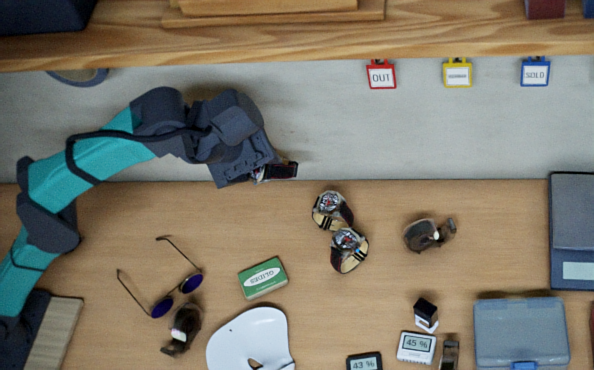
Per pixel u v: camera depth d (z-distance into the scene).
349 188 1.462
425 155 1.400
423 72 1.220
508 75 1.213
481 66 1.200
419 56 0.808
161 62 0.839
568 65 1.185
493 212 1.399
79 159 1.002
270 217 1.442
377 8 0.815
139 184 1.520
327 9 0.817
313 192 1.465
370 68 1.167
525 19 0.801
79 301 1.361
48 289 1.400
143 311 1.353
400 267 1.353
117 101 1.325
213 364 1.242
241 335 1.285
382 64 1.160
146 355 1.303
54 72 1.153
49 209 1.037
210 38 0.833
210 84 1.275
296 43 0.814
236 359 1.265
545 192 1.413
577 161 1.385
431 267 1.347
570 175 1.374
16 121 1.389
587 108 1.264
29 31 0.860
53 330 1.332
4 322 1.218
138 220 1.469
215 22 0.837
